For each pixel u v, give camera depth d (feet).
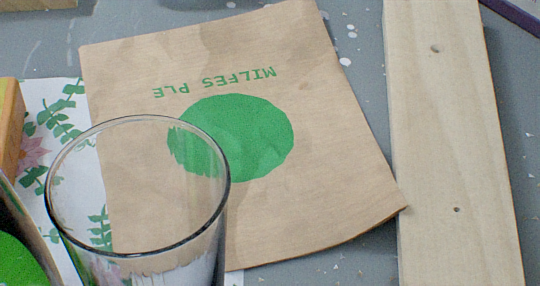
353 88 2.053
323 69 2.077
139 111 2.012
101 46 2.152
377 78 2.072
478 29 2.077
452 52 2.030
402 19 2.105
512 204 1.751
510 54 2.113
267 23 2.174
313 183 1.866
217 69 2.092
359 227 1.766
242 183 1.867
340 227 1.783
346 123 1.968
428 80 1.974
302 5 2.190
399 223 1.732
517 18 2.157
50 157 1.938
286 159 1.911
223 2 2.257
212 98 2.027
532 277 1.714
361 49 2.135
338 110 1.995
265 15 2.189
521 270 1.651
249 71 2.085
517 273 1.647
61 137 1.974
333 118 1.981
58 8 2.259
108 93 2.047
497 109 2.001
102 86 2.061
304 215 1.814
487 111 1.911
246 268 1.743
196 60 2.113
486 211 1.741
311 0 2.199
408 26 2.089
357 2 2.245
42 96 2.056
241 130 1.961
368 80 2.069
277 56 2.112
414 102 1.933
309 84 2.051
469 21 2.096
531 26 2.136
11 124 1.890
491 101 1.929
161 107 2.018
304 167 1.896
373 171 1.847
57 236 1.801
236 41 2.150
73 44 2.174
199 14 2.231
